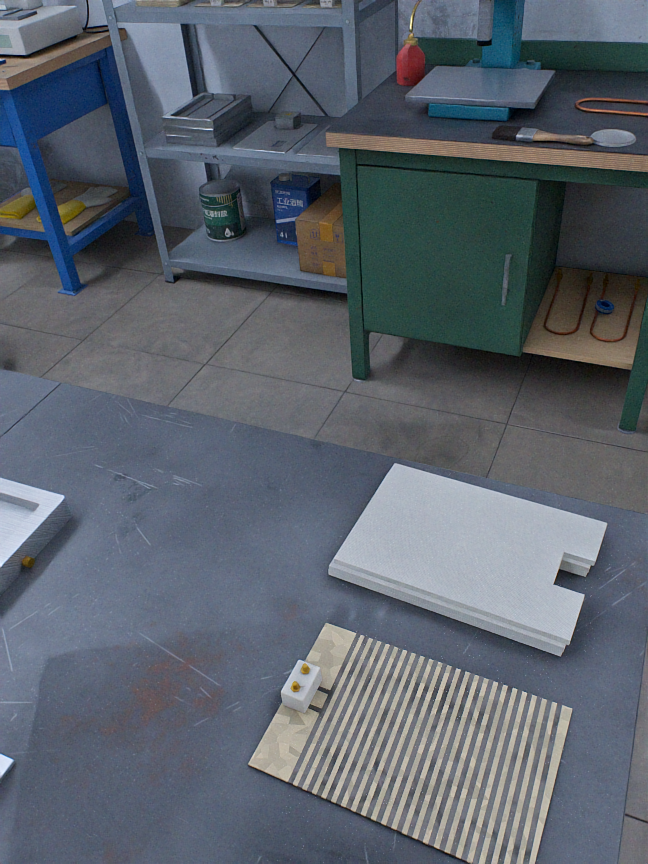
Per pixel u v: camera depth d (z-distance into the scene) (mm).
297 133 2641
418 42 2248
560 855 563
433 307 2113
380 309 2188
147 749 650
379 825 588
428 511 812
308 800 607
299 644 720
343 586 769
